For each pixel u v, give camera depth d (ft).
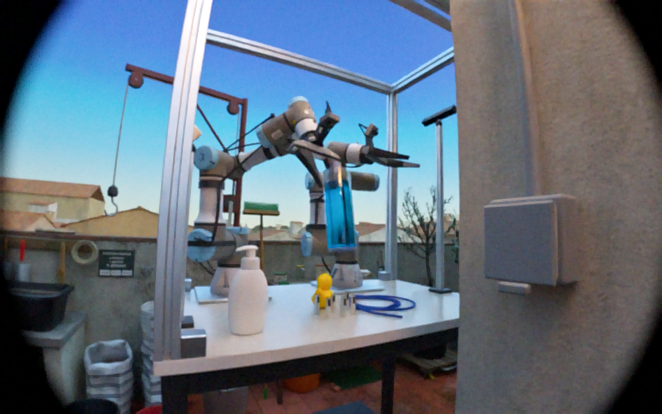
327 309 2.347
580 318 1.048
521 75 1.272
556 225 1.043
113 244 5.751
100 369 4.319
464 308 1.538
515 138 1.360
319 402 6.146
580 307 1.053
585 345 1.015
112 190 4.998
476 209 1.528
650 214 0.867
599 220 1.026
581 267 1.067
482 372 1.400
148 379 4.940
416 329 2.183
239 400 5.076
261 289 1.943
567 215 1.042
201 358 1.479
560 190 1.167
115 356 5.421
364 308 2.618
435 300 3.072
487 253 1.239
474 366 1.445
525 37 1.277
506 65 1.419
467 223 1.569
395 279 4.422
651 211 0.864
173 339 1.423
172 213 1.499
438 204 3.649
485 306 1.430
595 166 1.049
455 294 3.399
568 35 1.141
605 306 0.974
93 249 5.393
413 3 2.925
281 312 2.465
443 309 2.691
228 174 2.757
